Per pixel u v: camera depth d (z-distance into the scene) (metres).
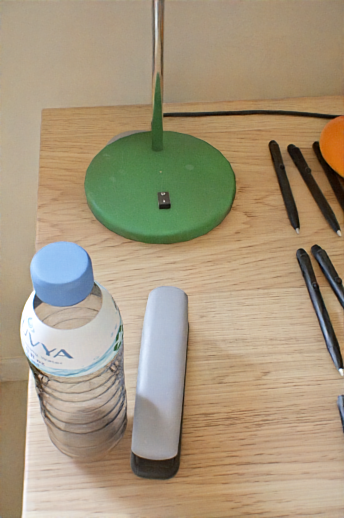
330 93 0.889
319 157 0.722
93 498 0.480
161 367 0.488
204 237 0.648
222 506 0.478
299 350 0.566
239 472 0.495
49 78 0.826
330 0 0.783
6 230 1.029
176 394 0.480
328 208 0.664
